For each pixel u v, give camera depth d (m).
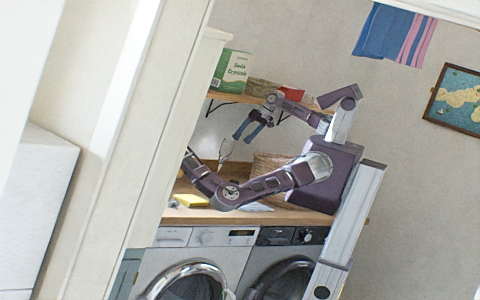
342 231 3.569
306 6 4.666
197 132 4.513
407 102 5.041
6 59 0.563
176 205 3.783
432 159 4.916
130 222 2.287
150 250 3.769
